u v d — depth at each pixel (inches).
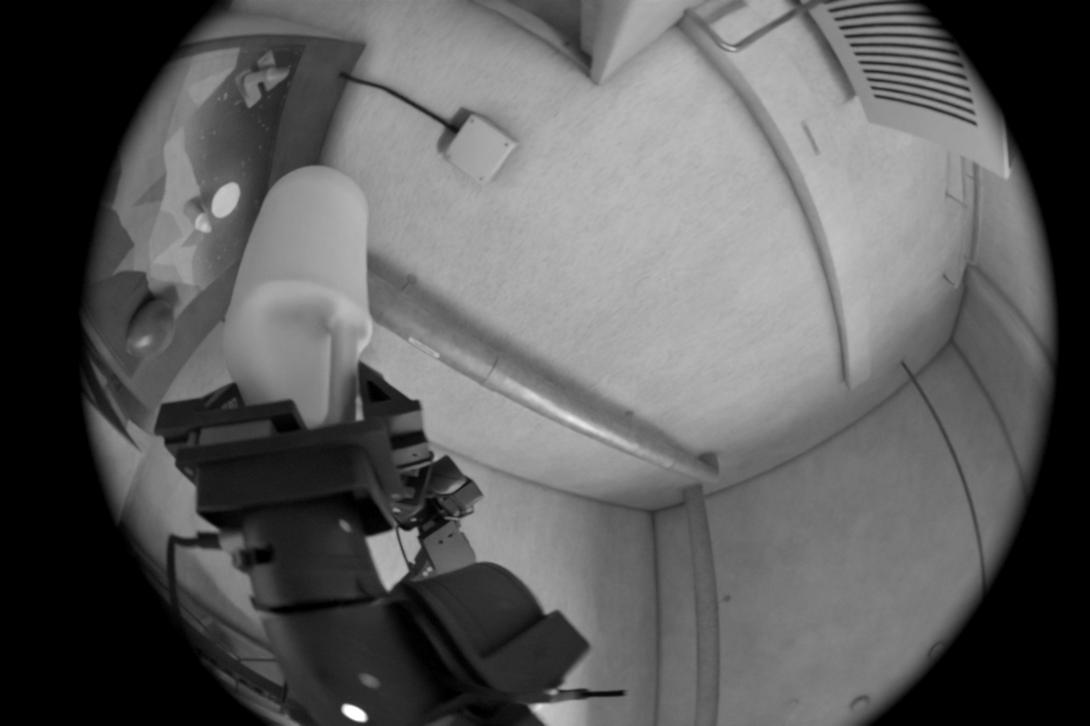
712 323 24.25
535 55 10.80
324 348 5.45
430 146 14.71
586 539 53.67
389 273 21.81
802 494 43.06
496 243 20.05
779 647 21.41
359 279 6.23
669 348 26.67
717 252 19.43
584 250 20.26
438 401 35.27
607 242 19.71
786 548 38.18
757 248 18.69
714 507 59.80
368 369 5.20
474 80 11.78
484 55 10.59
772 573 36.65
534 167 16.13
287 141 8.39
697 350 26.70
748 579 39.98
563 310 24.16
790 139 10.75
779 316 23.04
